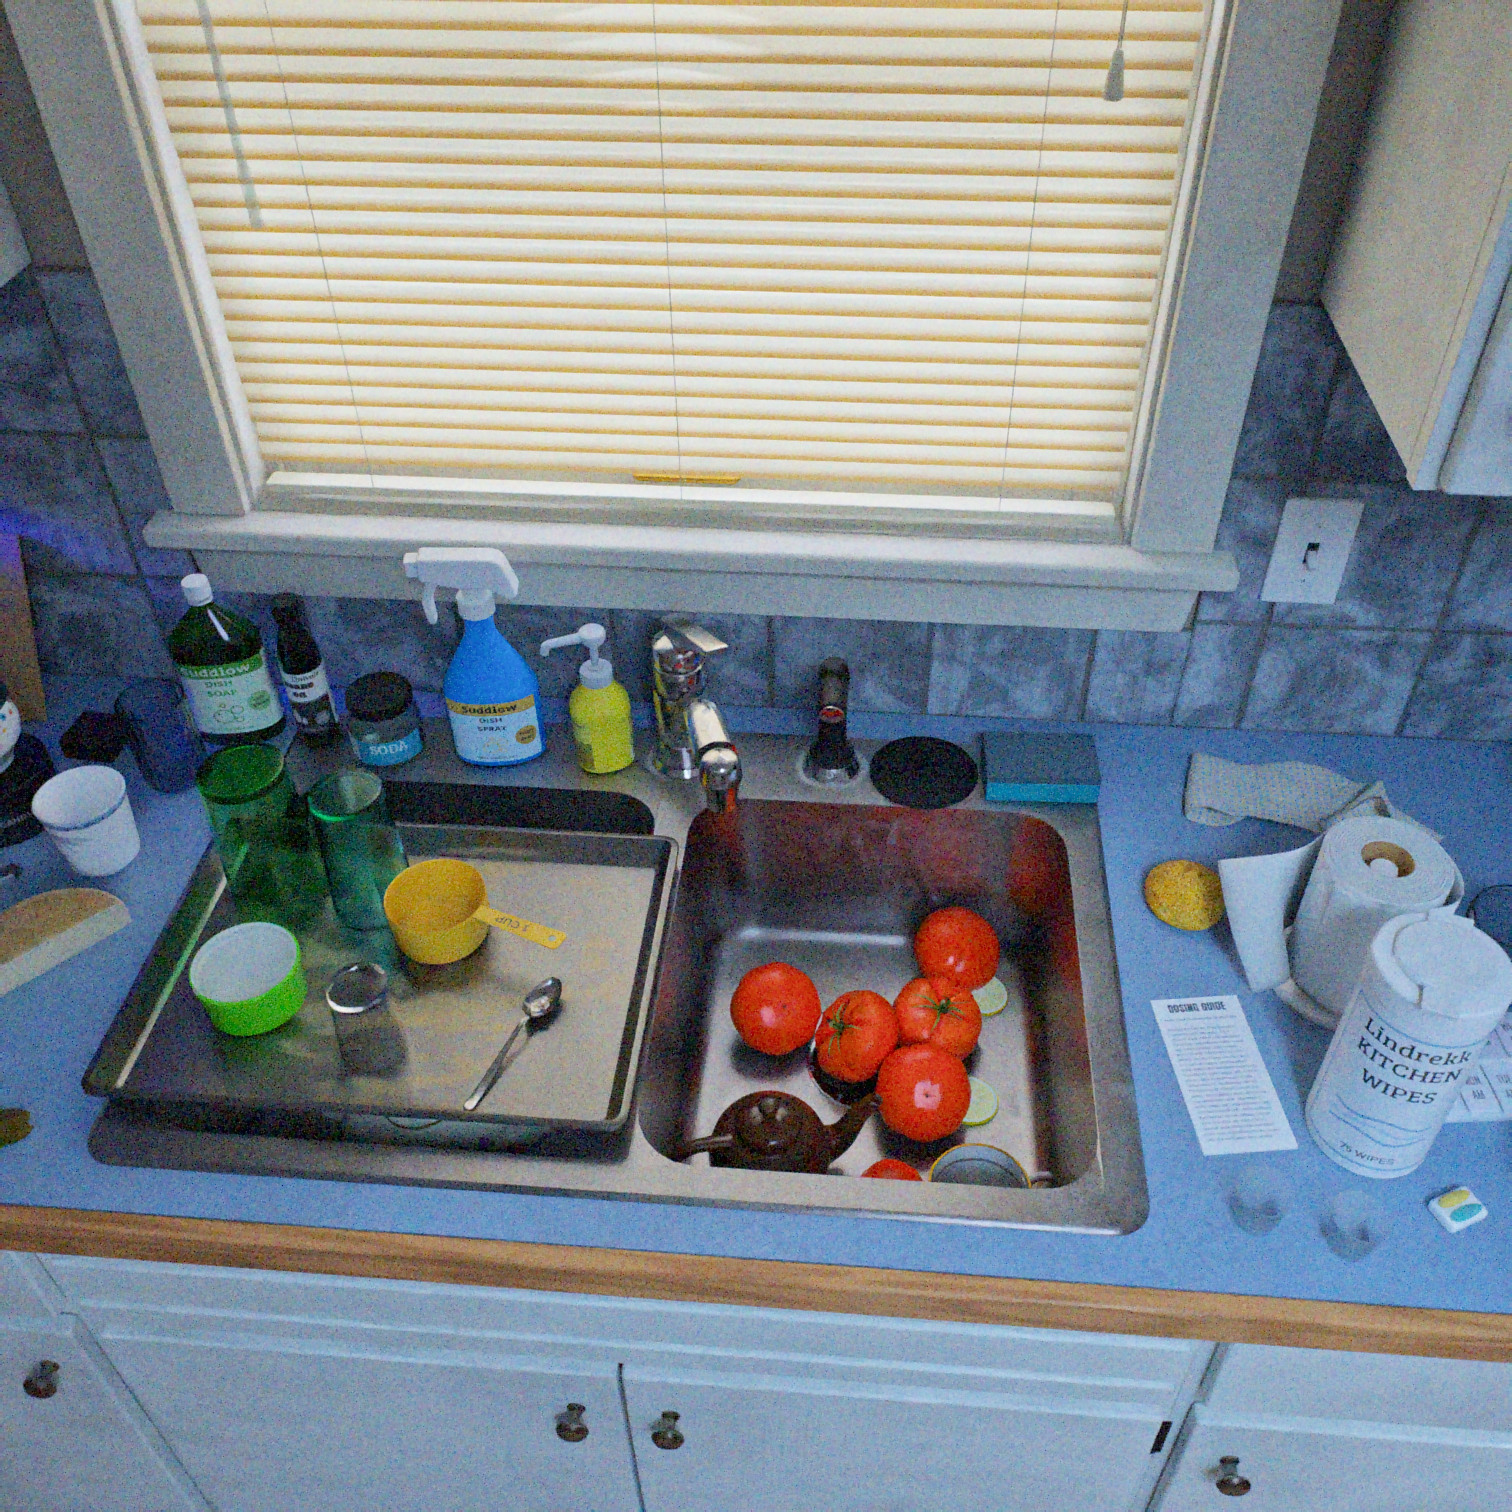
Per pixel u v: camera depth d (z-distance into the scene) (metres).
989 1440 1.207
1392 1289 1.001
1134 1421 1.161
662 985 1.223
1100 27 1.057
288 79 1.131
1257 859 1.152
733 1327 1.109
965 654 1.425
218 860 1.304
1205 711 1.448
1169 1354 1.080
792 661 1.449
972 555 1.317
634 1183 1.064
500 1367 1.193
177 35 1.116
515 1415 1.253
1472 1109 1.087
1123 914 1.271
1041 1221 1.038
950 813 1.376
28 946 1.211
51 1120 1.114
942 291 1.202
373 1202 1.058
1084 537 1.339
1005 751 1.387
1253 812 1.359
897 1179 1.180
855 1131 1.252
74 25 1.085
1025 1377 1.127
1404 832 1.141
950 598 1.373
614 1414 1.234
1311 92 1.045
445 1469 1.348
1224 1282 1.006
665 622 1.309
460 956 1.221
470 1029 1.171
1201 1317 0.990
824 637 1.425
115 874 1.317
